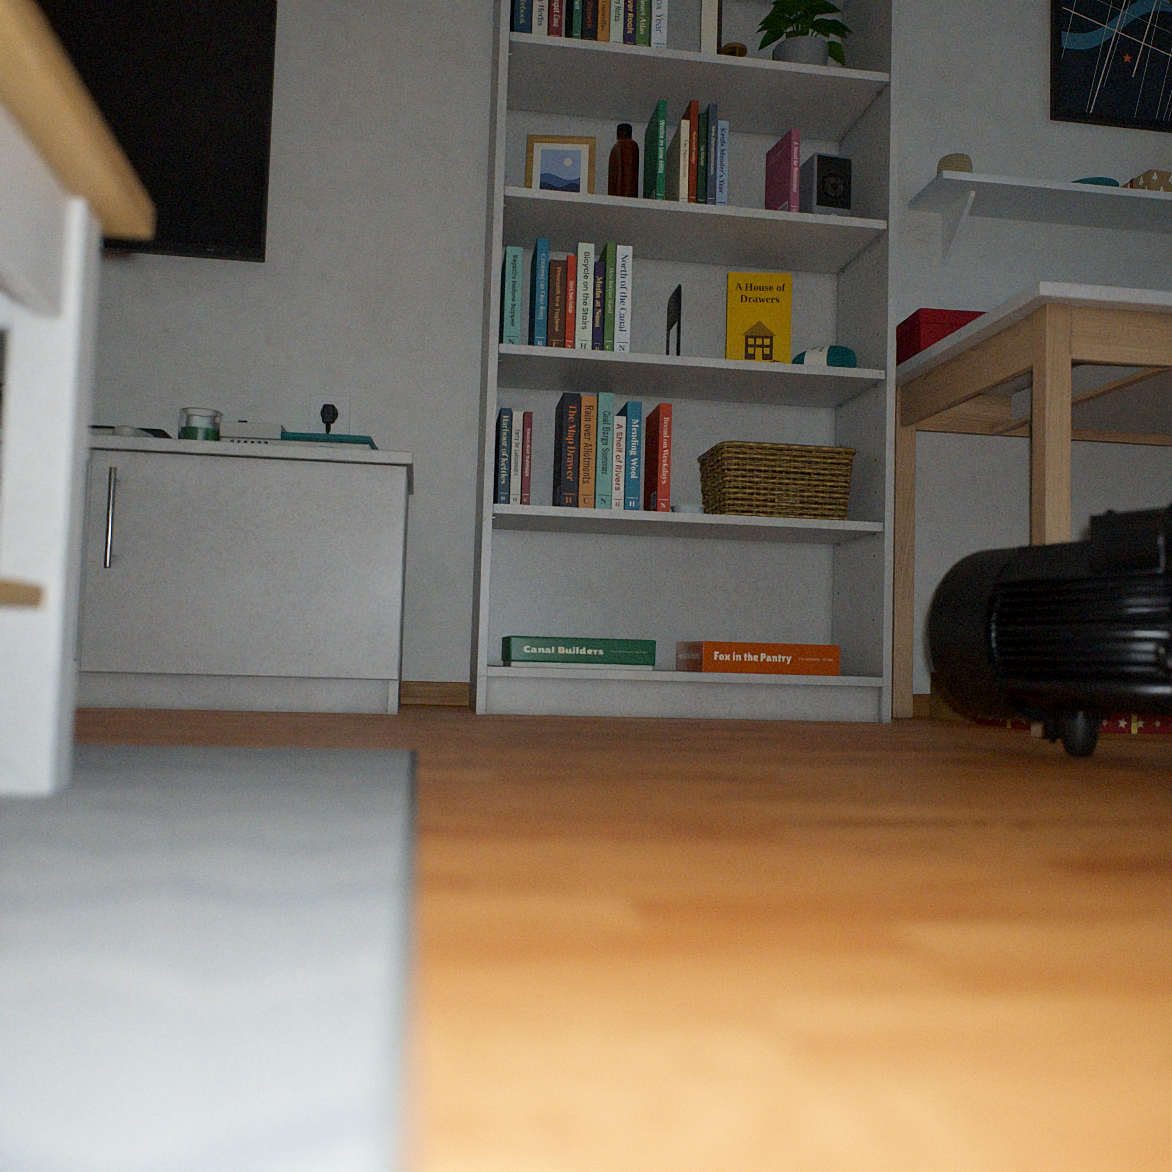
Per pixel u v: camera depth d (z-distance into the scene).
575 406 2.187
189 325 2.345
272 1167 0.230
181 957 0.383
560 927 0.463
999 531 2.587
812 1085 0.298
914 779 1.114
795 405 2.488
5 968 0.365
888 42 2.288
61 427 0.794
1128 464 2.645
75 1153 0.234
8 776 0.776
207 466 1.943
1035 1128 0.274
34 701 0.781
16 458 0.789
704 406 2.465
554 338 2.186
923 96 2.620
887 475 2.219
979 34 2.650
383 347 2.402
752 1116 0.276
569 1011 0.354
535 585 2.388
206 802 0.765
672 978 0.394
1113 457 2.640
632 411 2.205
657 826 0.751
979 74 2.644
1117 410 2.315
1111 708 1.354
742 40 2.525
